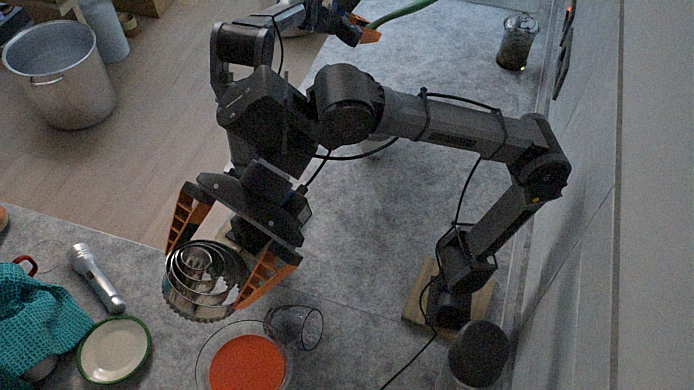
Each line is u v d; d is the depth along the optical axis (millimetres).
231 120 537
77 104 2415
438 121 591
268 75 540
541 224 925
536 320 769
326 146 590
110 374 922
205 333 976
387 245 1092
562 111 1012
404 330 981
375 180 1196
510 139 630
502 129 631
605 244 542
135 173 2379
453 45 1492
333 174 1206
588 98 808
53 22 2465
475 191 1178
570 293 626
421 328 983
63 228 1114
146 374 930
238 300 575
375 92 565
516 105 1345
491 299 1019
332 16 1139
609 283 499
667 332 376
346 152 1247
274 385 874
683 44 492
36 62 2521
